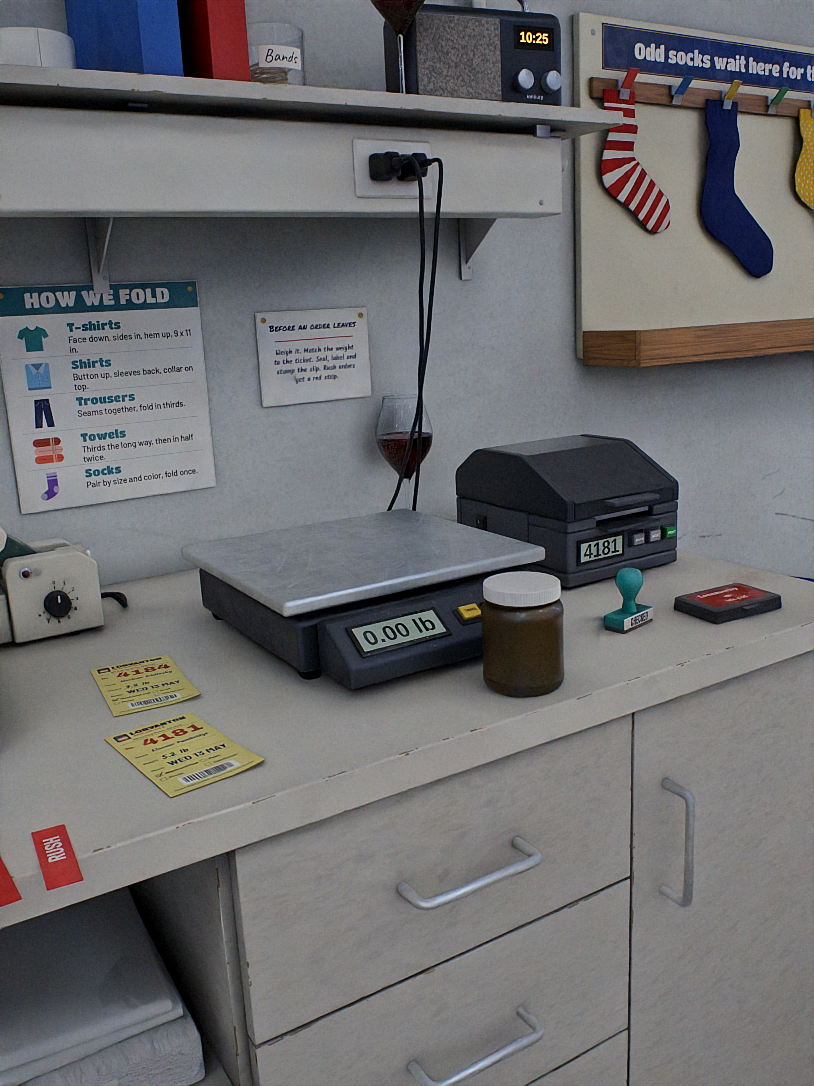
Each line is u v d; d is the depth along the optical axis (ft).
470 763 2.791
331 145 3.820
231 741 2.778
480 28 4.375
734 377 6.533
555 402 5.755
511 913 3.038
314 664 3.182
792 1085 4.130
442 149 4.084
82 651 3.620
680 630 3.515
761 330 5.795
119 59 3.491
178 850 2.349
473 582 3.491
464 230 5.190
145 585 4.484
